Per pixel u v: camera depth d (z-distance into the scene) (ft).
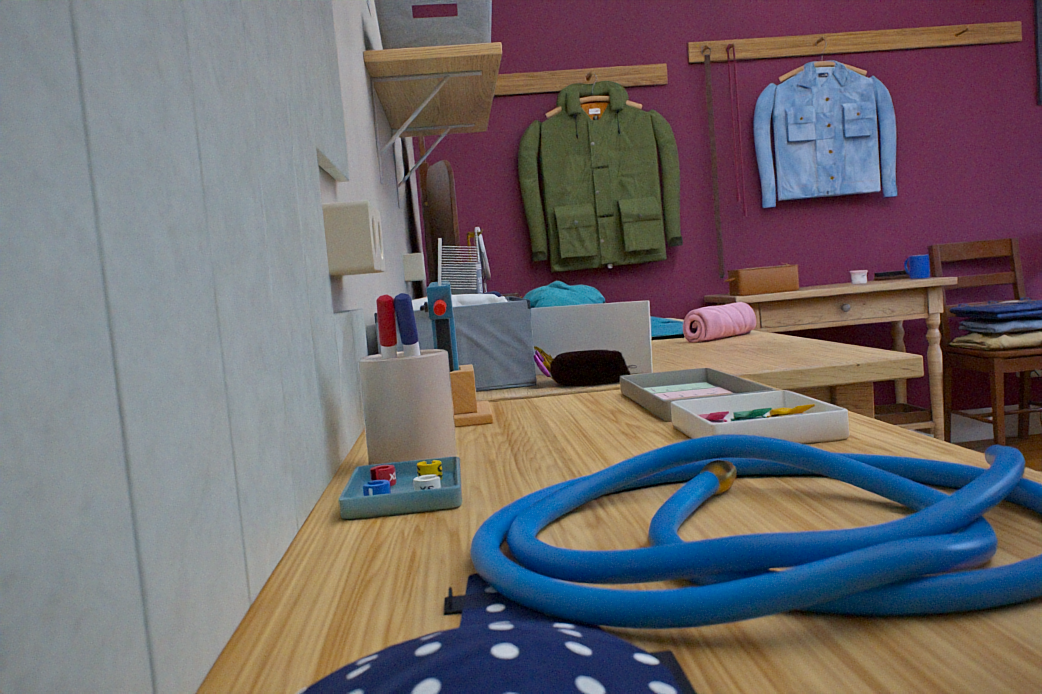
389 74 5.309
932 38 12.610
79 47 0.862
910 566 1.049
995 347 11.472
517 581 1.190
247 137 1.569
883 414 12.503
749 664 0.982
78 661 0.739
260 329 1.530
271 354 1.600
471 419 2.802
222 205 1.350
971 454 1.858
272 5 1.943
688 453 1.735
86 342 0.813
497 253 12.311
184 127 1.188
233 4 1.555
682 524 1.536
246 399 1.387
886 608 1.060
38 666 0.673
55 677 0.697
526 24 12.136
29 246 0.720
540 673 0.801
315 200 2.310
